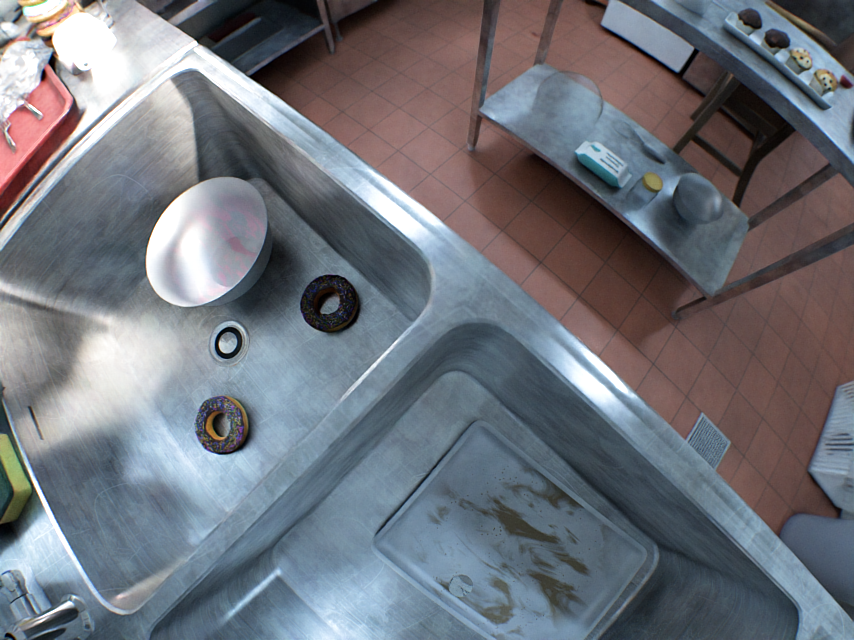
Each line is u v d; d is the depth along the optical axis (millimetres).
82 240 453
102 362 506
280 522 354
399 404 416
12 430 264
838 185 1473
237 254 617
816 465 1002
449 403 555
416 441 538
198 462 522
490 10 811
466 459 528
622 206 1078
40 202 357
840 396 1112
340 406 281
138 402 523
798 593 216
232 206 604
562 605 457
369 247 445
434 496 512
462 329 324
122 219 498
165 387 557
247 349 577
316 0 1319
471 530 497
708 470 259
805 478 1025
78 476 310
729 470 1059
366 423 321
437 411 551
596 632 441
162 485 430
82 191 407
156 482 424
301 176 432
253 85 388
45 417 320
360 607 461
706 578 361
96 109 399
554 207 1357
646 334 1211
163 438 514
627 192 1095
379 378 288
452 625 453
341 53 1644
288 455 270
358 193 337
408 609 461
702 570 371
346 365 571
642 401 279
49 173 364
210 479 515
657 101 1567
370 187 339
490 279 311
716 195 1010
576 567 475
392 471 525
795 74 440
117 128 395
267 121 369
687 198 1083
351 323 591
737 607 293
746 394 1138
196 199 563
